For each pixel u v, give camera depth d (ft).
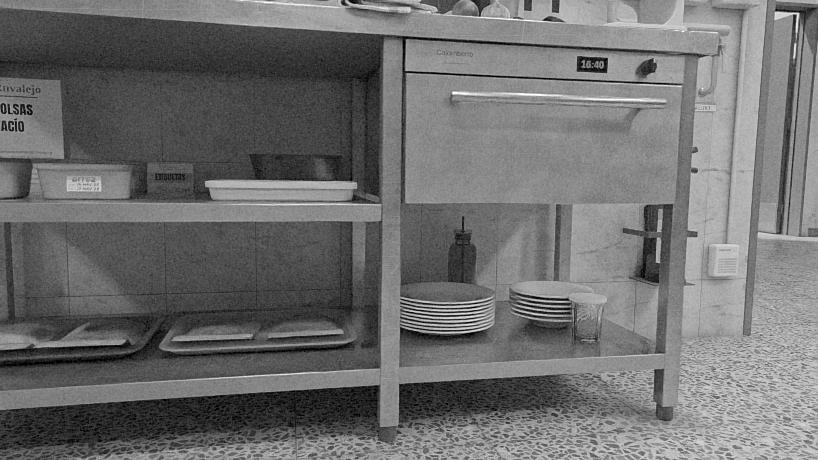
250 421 4.505
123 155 5.564
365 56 4.694
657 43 4.203
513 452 4.067
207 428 4.378
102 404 4.804
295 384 4.005
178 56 4.843
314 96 5.862
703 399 5.093
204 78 5.641
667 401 4.602
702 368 5.904
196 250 5.778
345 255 6.079
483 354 4.469
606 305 6.743
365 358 4.333
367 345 4.654
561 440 4.262
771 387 5.418
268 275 5.941
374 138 5.277
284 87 5.796
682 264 4.512
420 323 4.799
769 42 6.820
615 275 6.729
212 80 5.657
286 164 4.926
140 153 5.592
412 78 3.914
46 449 4.044
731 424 4.598
